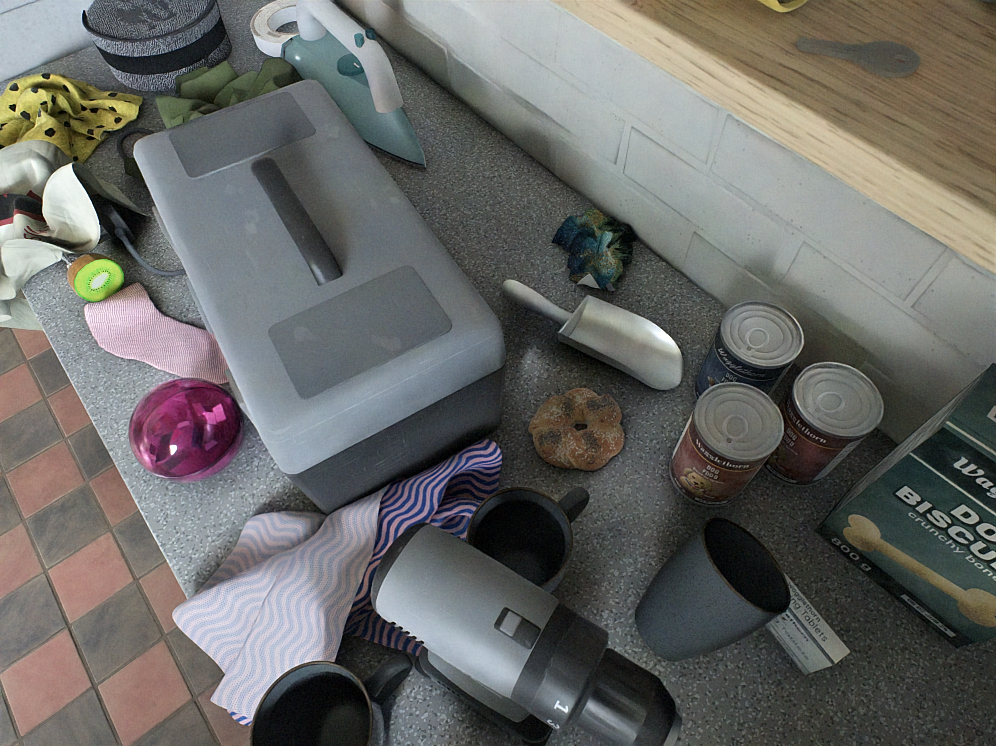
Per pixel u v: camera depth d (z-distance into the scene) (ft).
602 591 1.888
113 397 2.272
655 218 2.480
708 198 2.197
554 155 2.785
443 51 3.012
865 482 1.784
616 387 2.248
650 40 1.017
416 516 1.852
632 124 2.298
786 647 1.779
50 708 4.461
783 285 2.141
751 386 1.823
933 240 1.657
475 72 2.902
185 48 3.079
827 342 2.132
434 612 1.174
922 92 0.889
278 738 1.526
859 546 1.837
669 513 2.007
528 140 2.871
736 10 1.004
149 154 2.054
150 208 2.764
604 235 2.497
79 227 2.480
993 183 0.793
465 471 2.035
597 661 1.136
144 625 4.737
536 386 2.258
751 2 1.015
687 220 2.350
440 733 1.706
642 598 1.747
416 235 1.844
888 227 1.730
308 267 1.790
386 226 1.866
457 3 2.726
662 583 1.654
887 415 2.103
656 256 2.560
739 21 0.988
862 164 0.853
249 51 3.356
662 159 2.264
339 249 1.823
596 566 1.926
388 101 2.698
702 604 1.545
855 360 2.091
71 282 2.372
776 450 1.965
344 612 1.747
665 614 1.629
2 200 2.442
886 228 1.736
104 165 2.915
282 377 1.603
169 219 1.909
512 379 2.275
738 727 1.698
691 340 2.345
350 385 1.586
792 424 1.839
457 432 1.998
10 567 4.983
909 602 1.823
